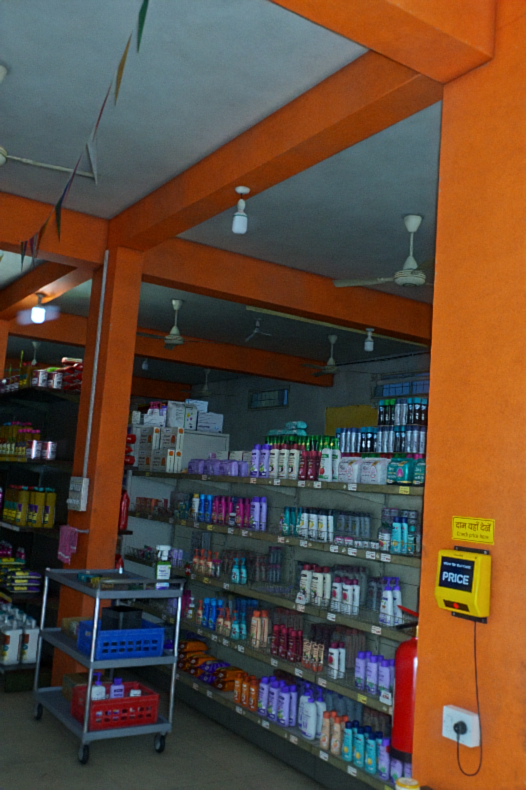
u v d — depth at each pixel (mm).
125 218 5241
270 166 3805
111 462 5178
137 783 3798
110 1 2972
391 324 6973
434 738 2420
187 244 5856
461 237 2596
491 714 2253
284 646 4390
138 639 4236
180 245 5822
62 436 6045
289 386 11885
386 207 4899
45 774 3828
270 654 4486
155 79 3529
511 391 2341
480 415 2430
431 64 2646
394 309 7005
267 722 4352
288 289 6357
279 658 4398
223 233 5641
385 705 3599
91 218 5440
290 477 4510
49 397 5911
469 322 2518
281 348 10156
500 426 2359
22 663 5377
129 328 5311
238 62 3337
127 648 4269
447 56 2592
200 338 9833
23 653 5380
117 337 5258
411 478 3729
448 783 2352
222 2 2928
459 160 2650
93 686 4224
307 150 3595
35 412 6725
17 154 4486
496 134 2524
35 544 6264
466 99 2660
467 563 2317
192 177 4431
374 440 4986
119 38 3219
